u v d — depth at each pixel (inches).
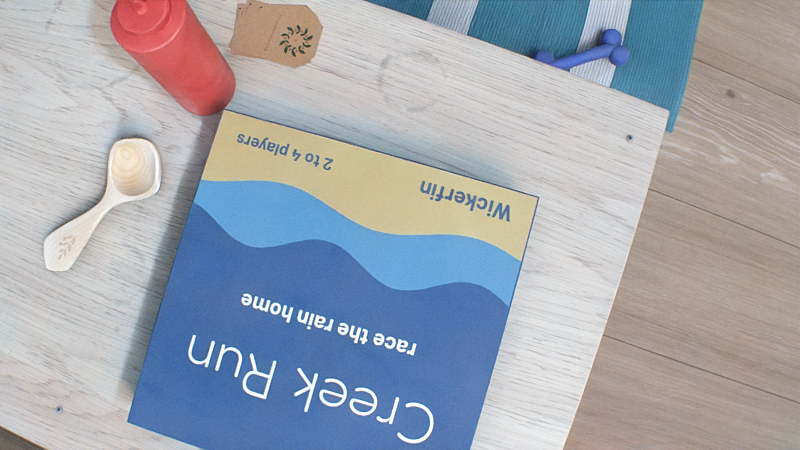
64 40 24.02
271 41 23.89
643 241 38.79
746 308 38.19
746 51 40.50
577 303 22.62
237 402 20.27
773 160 39.48
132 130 23.51
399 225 21.04
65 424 22.02
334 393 20.31
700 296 38.31
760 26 40.76
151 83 23.75
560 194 23.15
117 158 22.58
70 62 23.89
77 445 21.92
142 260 22.85
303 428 20.16
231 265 20.87
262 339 20.54
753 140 39.66
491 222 21.04
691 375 37.66
